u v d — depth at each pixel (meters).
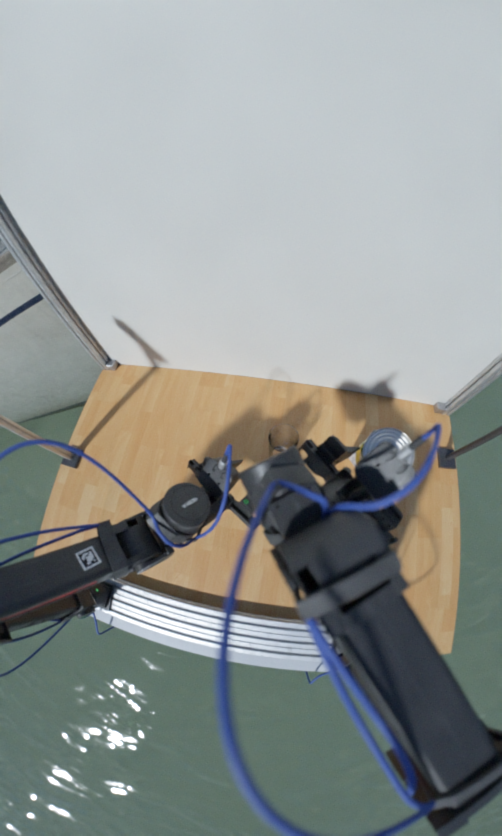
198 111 0.178
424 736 0.067
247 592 0.497
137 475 0.616
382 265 0.354
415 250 0.312
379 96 0.136
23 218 0.294
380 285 0.391
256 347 0.616
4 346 0.619
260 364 0.678
